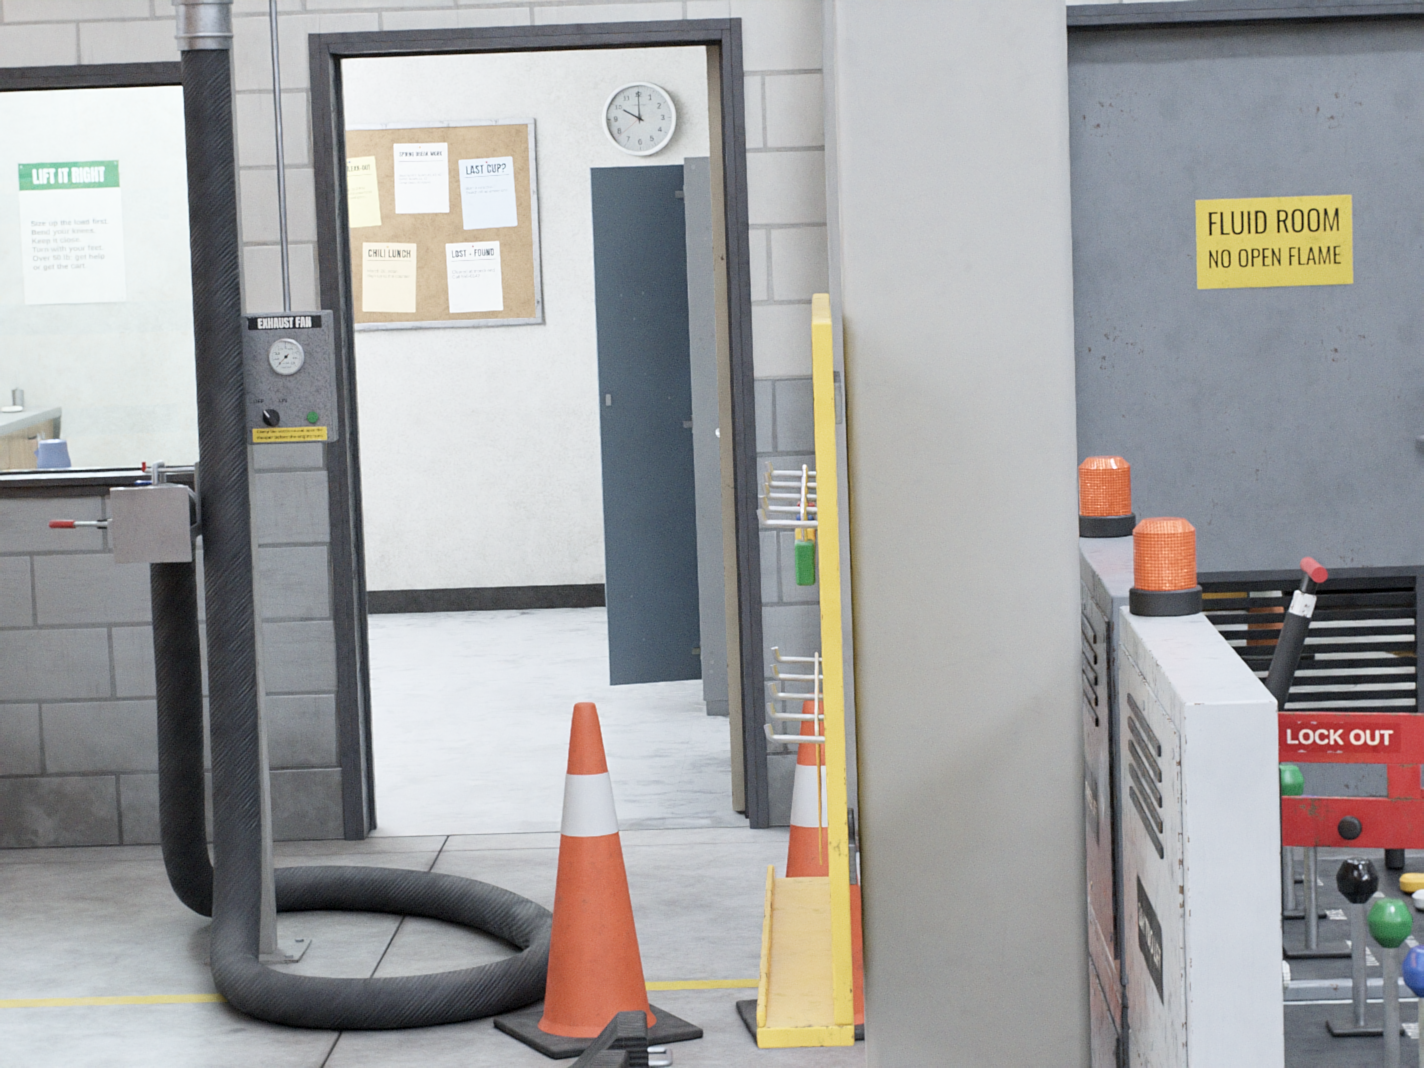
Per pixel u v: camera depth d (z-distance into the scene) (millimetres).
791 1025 3234
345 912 8756
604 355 11816
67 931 8649
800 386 9543
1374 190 9601
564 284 14534
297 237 9545
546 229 14513
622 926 7364
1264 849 2859
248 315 8116
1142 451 9696
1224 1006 2873
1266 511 9702
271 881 8298
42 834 9741
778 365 9539
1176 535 3367
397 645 13699
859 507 3409
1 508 9649
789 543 9589
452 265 14526
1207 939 2868
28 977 8160
